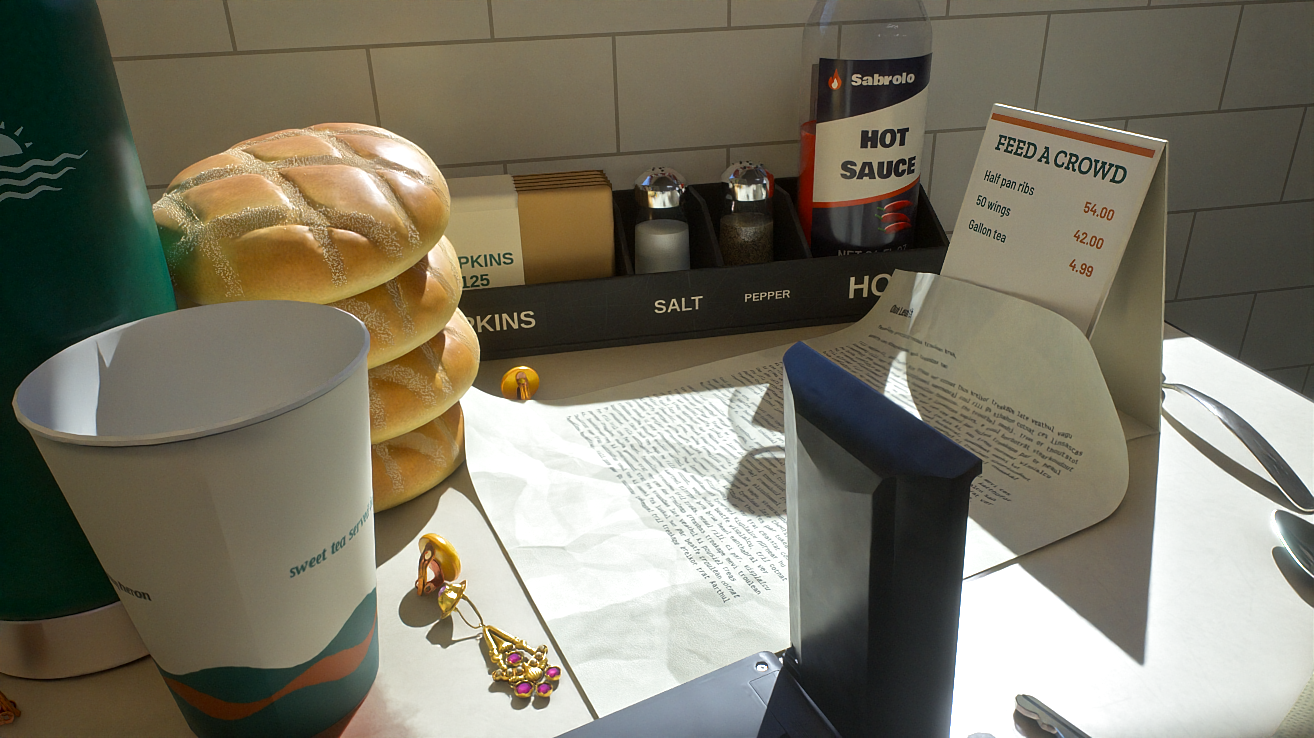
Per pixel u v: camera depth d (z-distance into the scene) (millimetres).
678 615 326
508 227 520
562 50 585
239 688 263
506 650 312
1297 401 459
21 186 251
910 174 546
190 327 291
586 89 597
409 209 346
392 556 365
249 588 246
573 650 312
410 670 308
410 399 375
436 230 359
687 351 534
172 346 290
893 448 202
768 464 418
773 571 347
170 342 289
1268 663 300
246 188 334
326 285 326
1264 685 291
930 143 658
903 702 225
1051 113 666
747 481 406
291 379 302
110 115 275
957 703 288
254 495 234
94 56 268
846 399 219
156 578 240
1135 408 443
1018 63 646
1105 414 376
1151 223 388
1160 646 308
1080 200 399
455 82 580
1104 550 356
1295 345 801
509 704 293
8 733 288
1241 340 787
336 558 263
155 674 310
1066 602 329
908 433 202
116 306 280
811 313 557
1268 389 471
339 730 286
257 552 242
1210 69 676
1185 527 368
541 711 290
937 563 200
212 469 225
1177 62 669
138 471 221
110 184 275
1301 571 341
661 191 538
